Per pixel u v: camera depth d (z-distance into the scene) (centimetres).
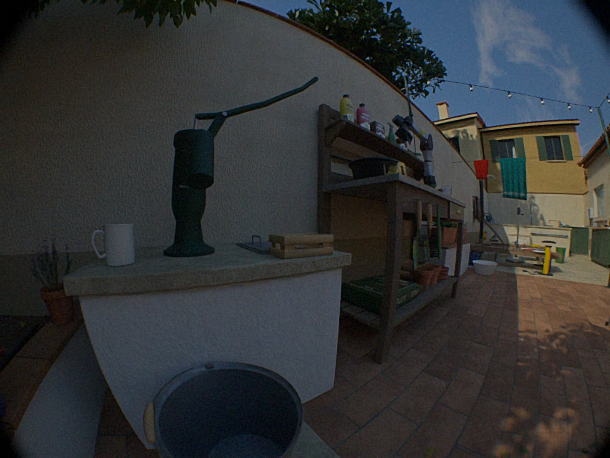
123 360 29.2
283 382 37.4
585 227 261.1
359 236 143.7
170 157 72.3
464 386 56.3
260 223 100.2
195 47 67.6
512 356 62.4
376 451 38.2
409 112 186.6
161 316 35.3
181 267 38.8
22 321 25.6
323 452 35.5
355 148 136.3
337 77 122.9
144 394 31.1
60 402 16.1
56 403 14.5
